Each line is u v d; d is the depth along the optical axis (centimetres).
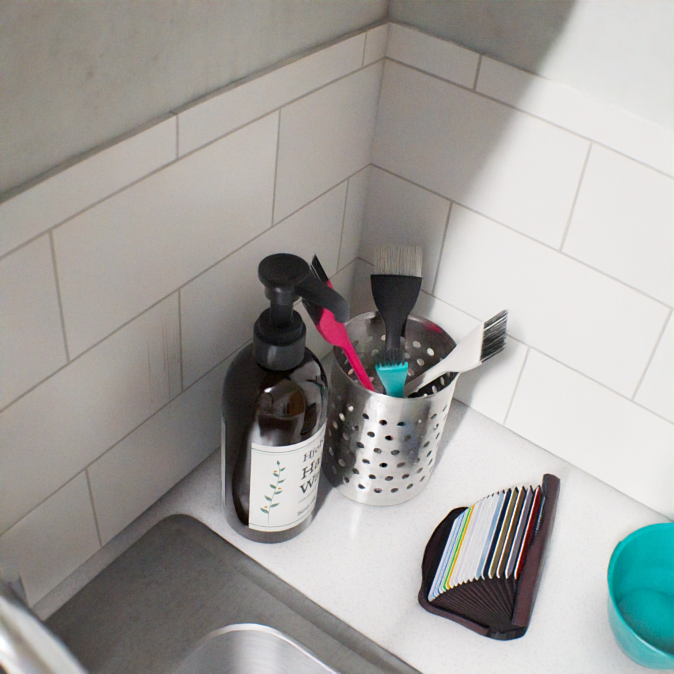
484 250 69.9
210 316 62.5
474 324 74.6
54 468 54.4
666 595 64.8
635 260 61.6
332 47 59.2
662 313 62.3
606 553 68.4
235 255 61.6
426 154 68.6
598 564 67.5
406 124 68.2
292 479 61.2
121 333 54.3
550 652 60.9
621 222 60.8
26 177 42.1
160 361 59.6
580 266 64.9
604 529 70.4
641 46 53.5
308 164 64.1
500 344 60.6
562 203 63.1
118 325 53.6
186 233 55.3
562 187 62.4
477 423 78.7
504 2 58.1
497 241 68.7
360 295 81.4
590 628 62.7
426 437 65.9
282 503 62.7
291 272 52.9
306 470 61.6
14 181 41.5
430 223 72.0
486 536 61.7
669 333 62.8
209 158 53.6
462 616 61.8
